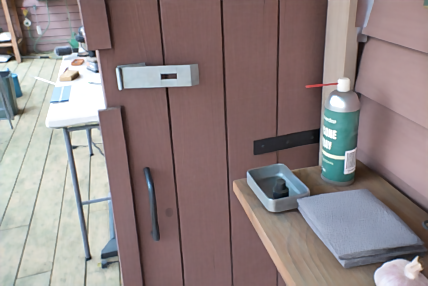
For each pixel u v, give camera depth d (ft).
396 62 2.197
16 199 8.468
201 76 2.479
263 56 2.568
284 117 2.768
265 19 2.491
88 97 6.453
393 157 2.290
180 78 2.299
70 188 8.725
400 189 2.316
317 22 2.610
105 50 2.251
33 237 7.354
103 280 6.333
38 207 8.169
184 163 2.639
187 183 2.695
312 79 2.739
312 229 1.984
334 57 2.532
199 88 2.500
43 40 19.824
